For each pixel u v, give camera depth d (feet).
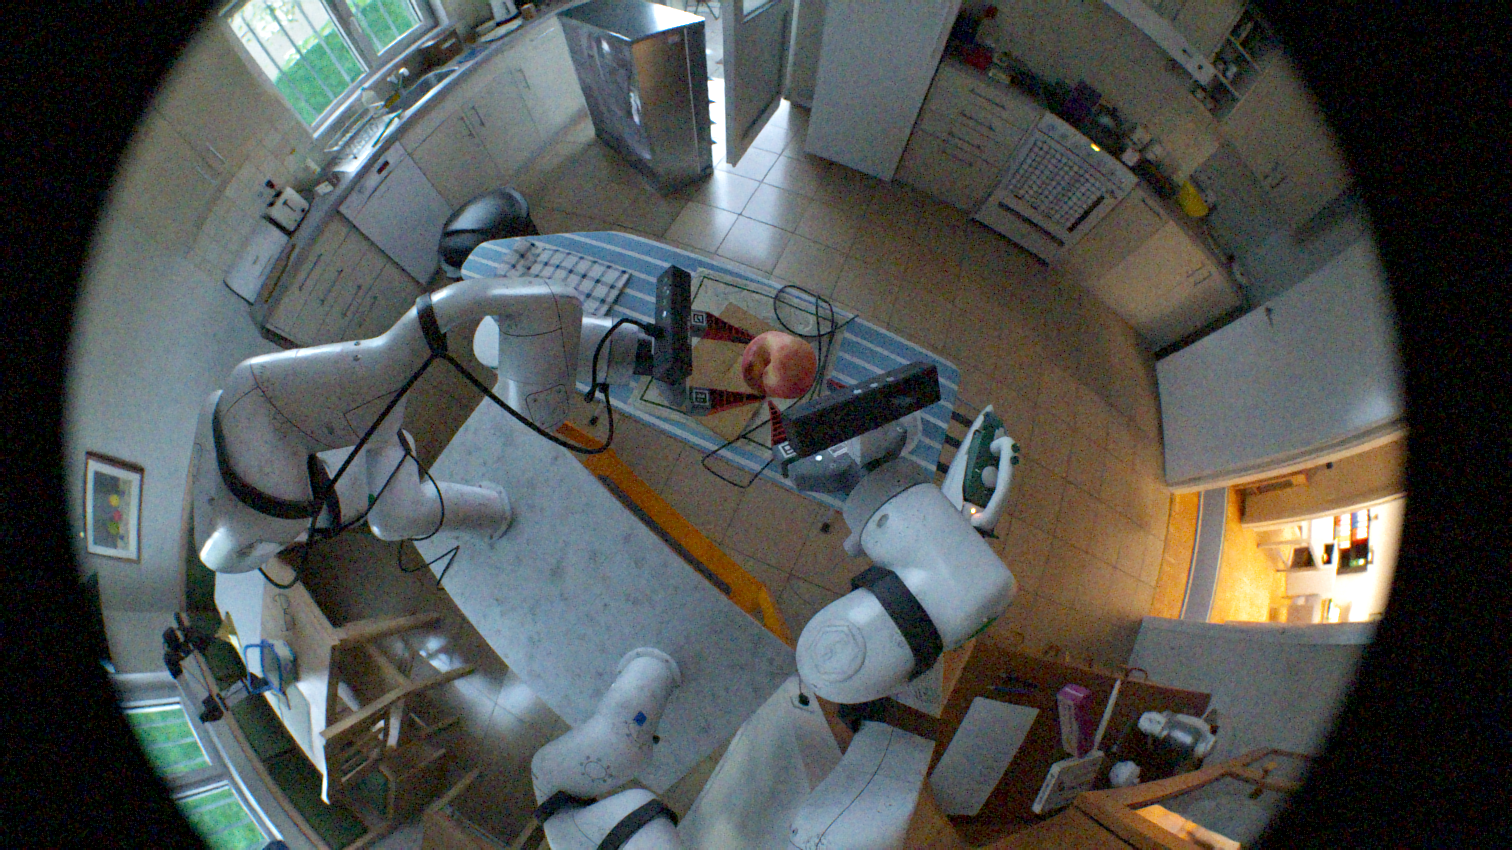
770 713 3.681
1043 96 3.420
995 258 6.005
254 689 1.496
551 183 6.459
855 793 0.636
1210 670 2.208
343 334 4.290
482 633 2.084
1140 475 5.004
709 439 2.271
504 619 2.115
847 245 5.975
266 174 2.203
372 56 2.772
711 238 6.000
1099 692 1.765
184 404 1.938
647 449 5.192
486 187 5.826
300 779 1.645
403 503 1.369
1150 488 4.925
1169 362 5.071
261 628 2.112
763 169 6.420
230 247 2.139
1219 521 4.602
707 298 2.487
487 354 4.007
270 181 2.328
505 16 4.002
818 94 5.029
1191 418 4.367
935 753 1.774
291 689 1.965
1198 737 0.968
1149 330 5.486
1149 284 4.520
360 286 4.178
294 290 3.052
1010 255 6.039
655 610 2.152
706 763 4.150
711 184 6.319
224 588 2.142
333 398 0.587
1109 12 1.640
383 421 0.701
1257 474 2.597
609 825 0.833
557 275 2.516
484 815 3.653
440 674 3.726
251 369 0.430
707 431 2.280
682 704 2.008
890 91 4.409
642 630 2.122
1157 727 1.365
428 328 0.701
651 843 0.790
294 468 0.513
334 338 4.119
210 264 1.848
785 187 6.298
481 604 2.132
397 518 1.326
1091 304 5.847
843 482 1.024
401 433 1.464
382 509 1.285
